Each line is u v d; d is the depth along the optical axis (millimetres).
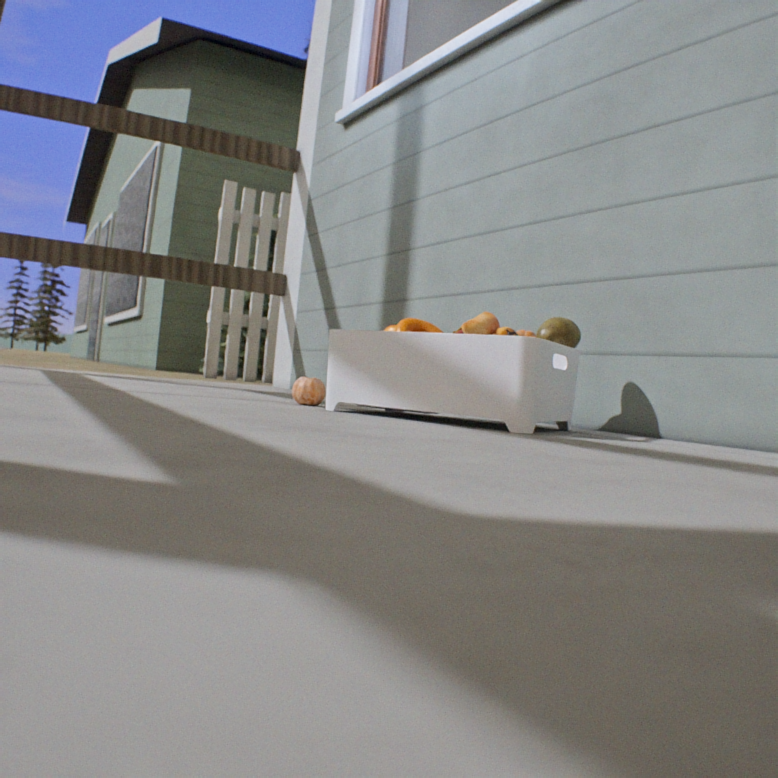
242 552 217
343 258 2282
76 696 106
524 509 347
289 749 100
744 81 1040
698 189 1116
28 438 427
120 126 2327
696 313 1106
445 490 392
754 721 115
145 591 167
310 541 242
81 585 164
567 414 1163
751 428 998
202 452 461
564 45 1433
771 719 115
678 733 111
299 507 303
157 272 2426
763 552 267
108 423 589
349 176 2306
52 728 95
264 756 97
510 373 1015
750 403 1003
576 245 1367
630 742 108
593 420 1288
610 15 1315
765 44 1004
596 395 1287
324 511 300
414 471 467
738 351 1030
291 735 104
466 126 1736
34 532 206
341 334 1193
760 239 1008
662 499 411
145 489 305
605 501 391
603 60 1328
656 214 1194
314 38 2747
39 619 137
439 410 1081
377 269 2074
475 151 1693
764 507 396
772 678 135
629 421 1212
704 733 111
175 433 567
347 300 2227
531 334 1224
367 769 96
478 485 423
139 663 124
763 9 1007
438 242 1802
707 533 305
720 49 1082
